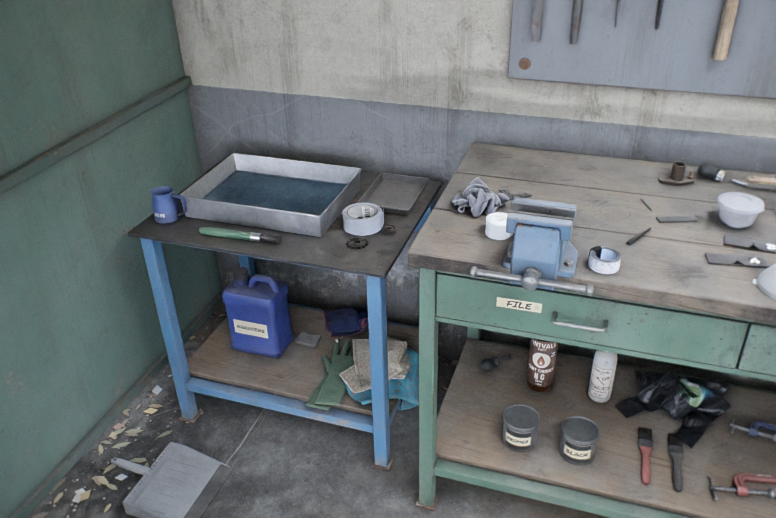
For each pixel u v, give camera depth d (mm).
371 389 2034
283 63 2223
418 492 2103
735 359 1503
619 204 1775
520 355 2346
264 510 2060
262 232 1979
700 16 1771
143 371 2385
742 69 1801
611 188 1851
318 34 2137
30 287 1853
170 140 2336
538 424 1964
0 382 1805
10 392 1842
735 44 1778
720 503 1828
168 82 2279
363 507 2062
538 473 1924
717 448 1986
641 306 1511
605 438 2027
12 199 1755
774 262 1533
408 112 2173
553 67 1947
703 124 1918
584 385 2216
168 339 2200
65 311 1989
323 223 1943
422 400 1850
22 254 1811
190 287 2583
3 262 1757
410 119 2182
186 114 2399
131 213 2201
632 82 1902
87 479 2172
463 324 1687
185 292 2557
